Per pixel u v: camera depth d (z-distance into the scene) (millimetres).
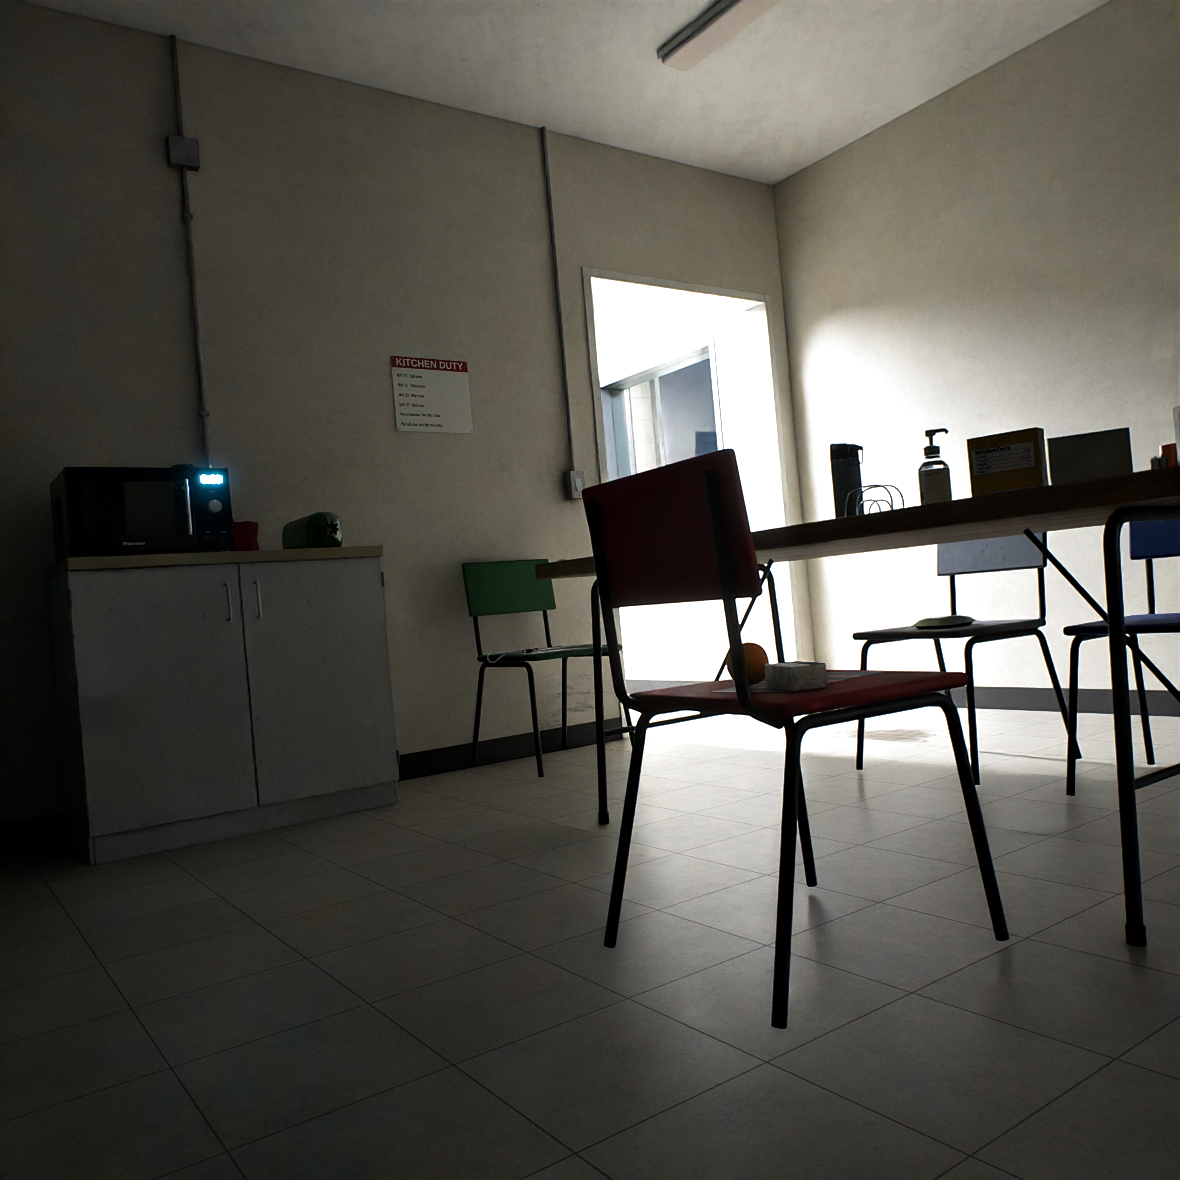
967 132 4312
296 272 3721
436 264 4065
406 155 4015
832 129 4662
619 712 4469
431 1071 1362
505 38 3688
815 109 4451
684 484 1506
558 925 1937
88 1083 1418
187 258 3495
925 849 2247
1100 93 3841
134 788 2880
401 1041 1467
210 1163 1174
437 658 3964
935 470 2126
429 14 3501
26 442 3173
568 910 2027
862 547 2521
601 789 2791
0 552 3114
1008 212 4181
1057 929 1686
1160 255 3701
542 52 3803
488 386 4173
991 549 3240
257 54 3652
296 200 3737
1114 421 3879
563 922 1953
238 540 3253
